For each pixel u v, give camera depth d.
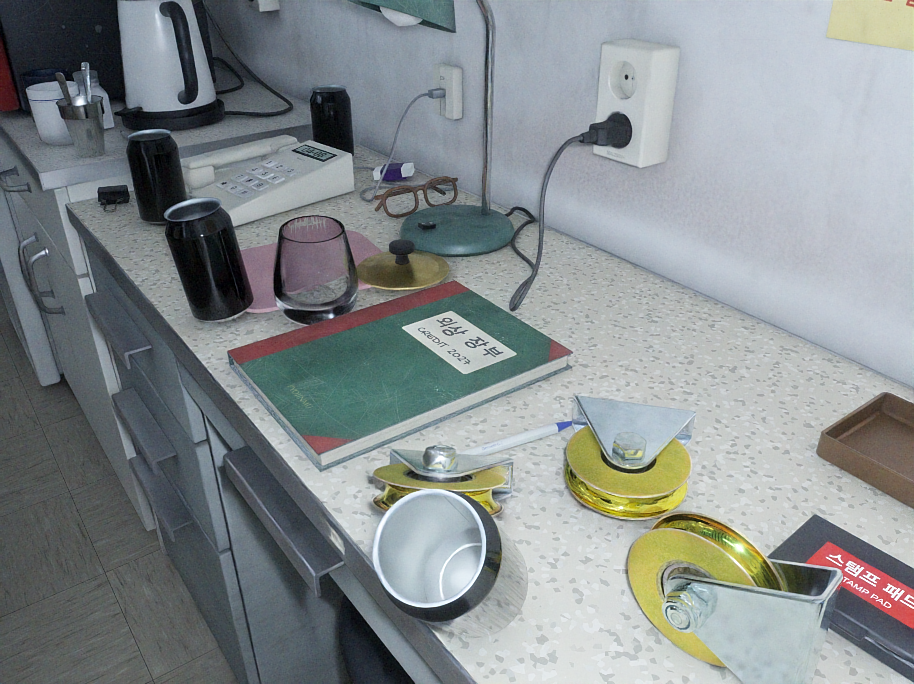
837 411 0.658
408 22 0.830
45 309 1.519
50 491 1.729
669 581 0.431
